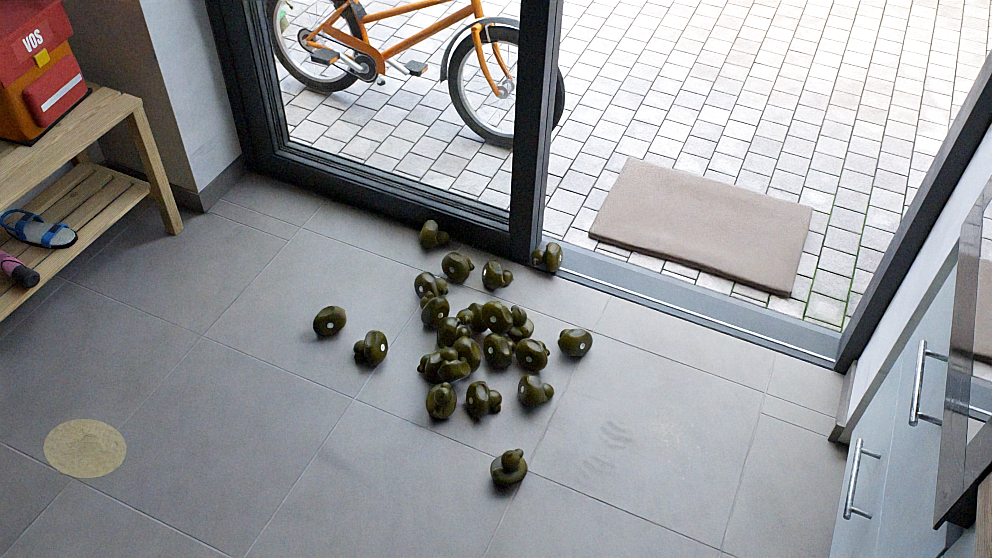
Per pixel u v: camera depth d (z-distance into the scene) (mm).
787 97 2953
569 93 2936
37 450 1900
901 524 1217
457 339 2108
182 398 2008
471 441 1945
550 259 2272
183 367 2072
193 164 2358
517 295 2266
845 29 3290
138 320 2173
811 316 2241
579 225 2465
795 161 2701
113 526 1778
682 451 1940
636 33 3229
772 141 2772
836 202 2566
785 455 1939
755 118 2860
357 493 1845
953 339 1187
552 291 2279
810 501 1859
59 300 2213
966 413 1020
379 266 2329
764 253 2373
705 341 2170
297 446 1924
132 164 2469
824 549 1781
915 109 2923
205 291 2248
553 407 2016
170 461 1889
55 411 1974
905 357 1555
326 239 2398
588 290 2285
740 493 1868
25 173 1880
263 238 2395
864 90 2994
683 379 2084
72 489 1835
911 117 2887
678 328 2199
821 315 2243
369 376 2067
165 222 2369
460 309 2226
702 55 3131
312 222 2446
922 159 2726
